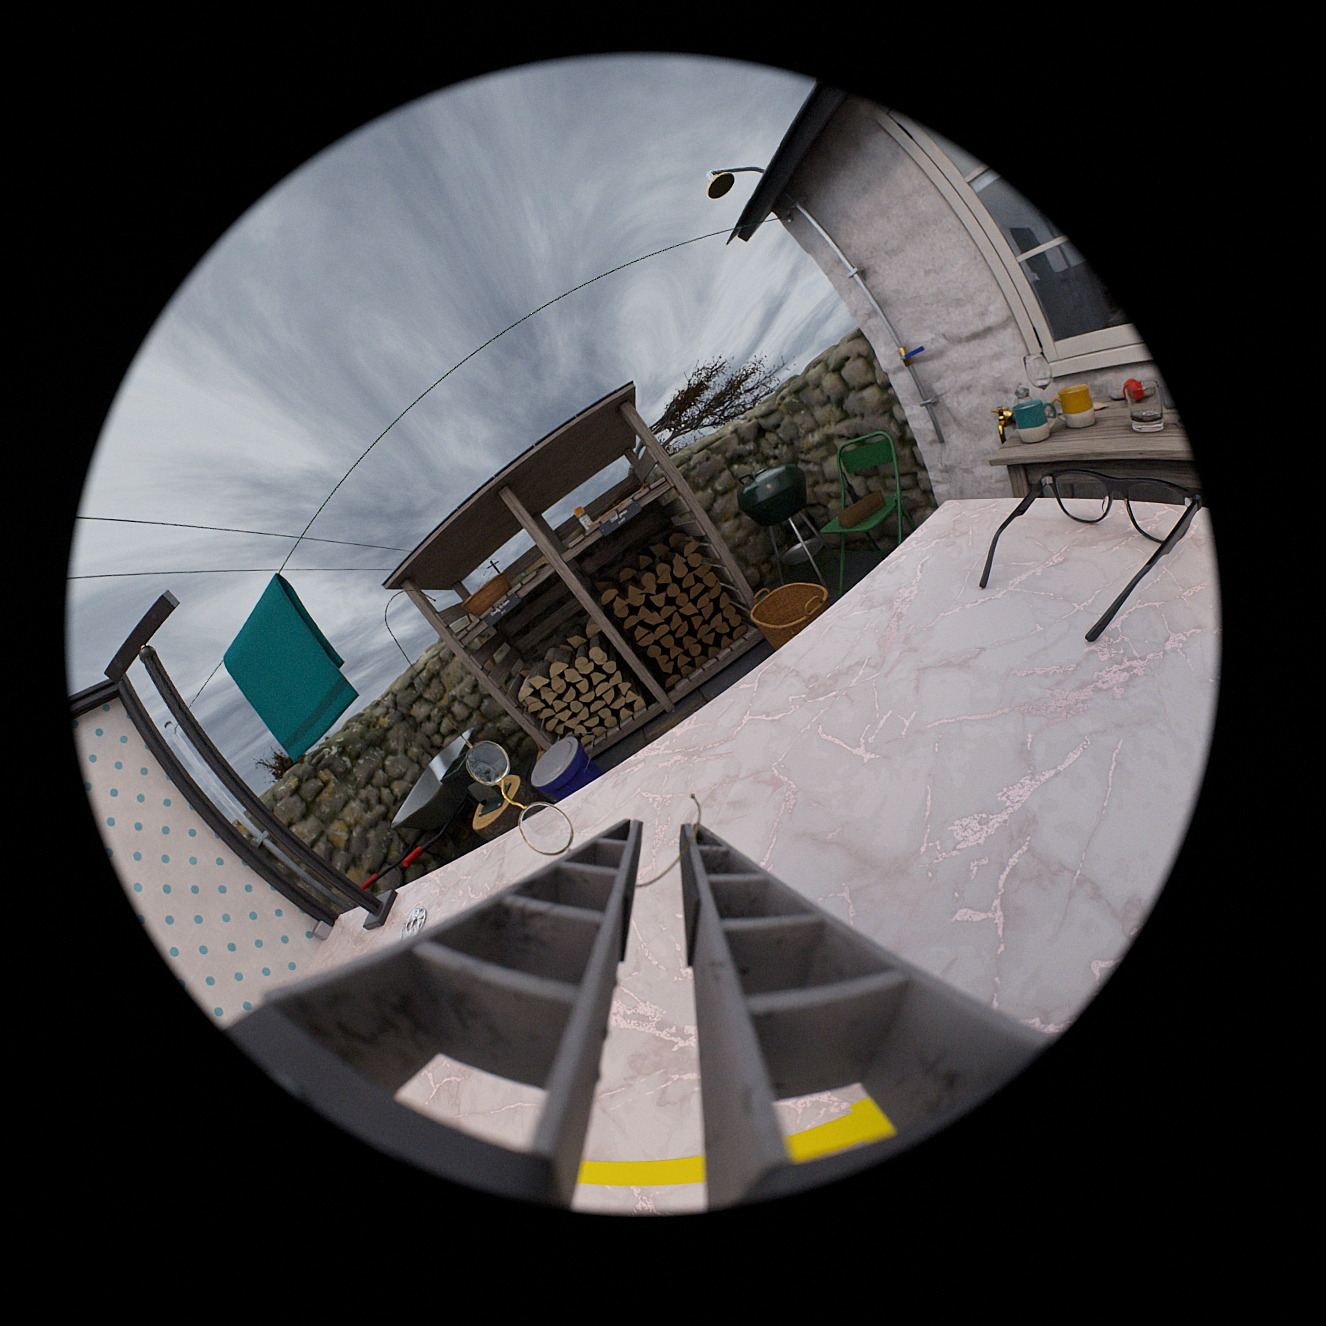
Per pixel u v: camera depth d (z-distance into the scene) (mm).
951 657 163
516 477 1434
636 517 2171
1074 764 66
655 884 175
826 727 198
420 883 315
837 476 1730
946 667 161
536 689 1899
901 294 619
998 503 220
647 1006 105
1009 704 112
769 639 1585
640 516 2170
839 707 204
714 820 194
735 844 169
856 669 219
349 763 1577
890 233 448
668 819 218
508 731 2488
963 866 80
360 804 1476
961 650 160
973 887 71
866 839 123
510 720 2460
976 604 173
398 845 1521
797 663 273
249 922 189
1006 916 52
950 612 188
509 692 1775
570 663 1876
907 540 298
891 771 142
